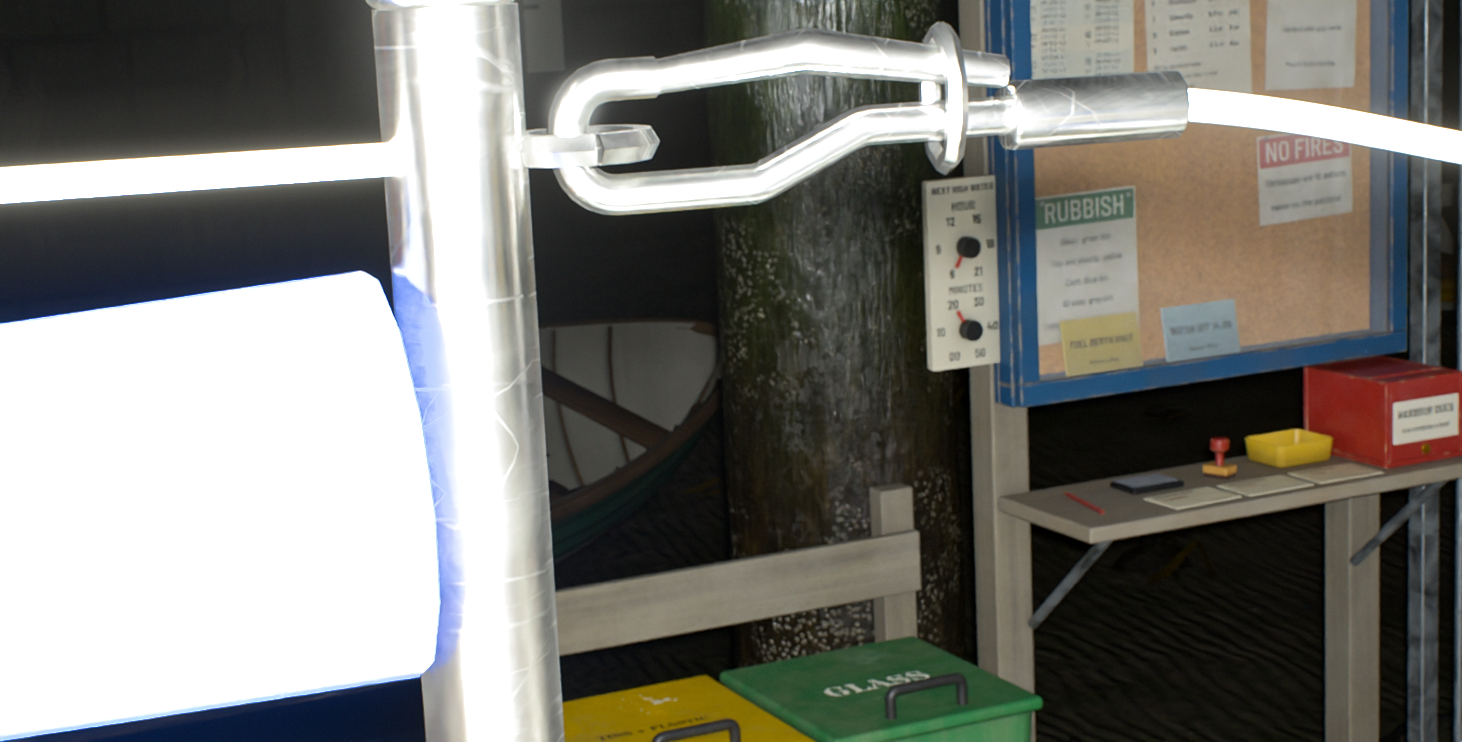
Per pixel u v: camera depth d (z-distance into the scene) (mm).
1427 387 3821
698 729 3172
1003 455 3752
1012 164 3600
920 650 3628
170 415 362
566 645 3494
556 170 399
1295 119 435
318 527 365
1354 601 4120
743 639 4097
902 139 414
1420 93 4090
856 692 3436
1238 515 3637
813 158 409
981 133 418
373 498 367
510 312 390
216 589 362
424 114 381
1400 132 443
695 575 3573
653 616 3551
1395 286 3959
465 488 392
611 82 396
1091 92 420
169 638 363
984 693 3402
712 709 3391
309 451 365
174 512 358
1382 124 441
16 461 353
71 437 357
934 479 3982
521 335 393
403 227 387
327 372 371
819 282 3850
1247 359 3843
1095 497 3715
